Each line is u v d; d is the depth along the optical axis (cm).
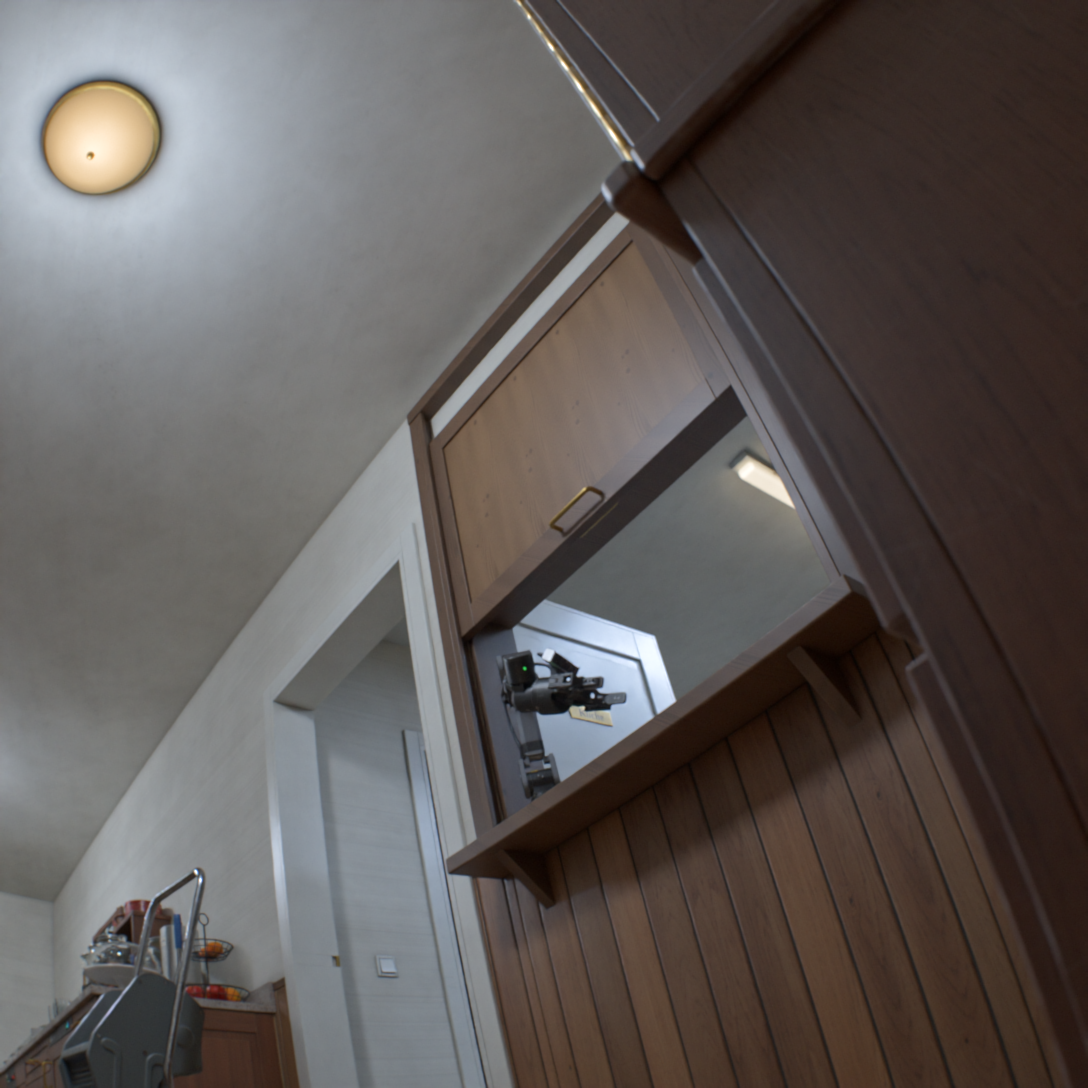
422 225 248.3
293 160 222.5
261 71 199.8
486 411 258.8
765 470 354.6
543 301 258.3
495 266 264.8
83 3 169.0
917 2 29.5
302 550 341.2
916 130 28.2
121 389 265.0
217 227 231.9
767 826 148.4
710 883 153.4
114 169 198.9
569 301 241.3
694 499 367.7
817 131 32.3
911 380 26.1
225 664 375.8
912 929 120.8
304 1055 237.5
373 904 305.7
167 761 409.6
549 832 180.0
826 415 28.4
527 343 251.3
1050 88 23.8
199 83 197.3
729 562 406.5
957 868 118.8
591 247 247.5
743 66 35.4
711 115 36.9
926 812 126.2
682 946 153.0
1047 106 23.8
